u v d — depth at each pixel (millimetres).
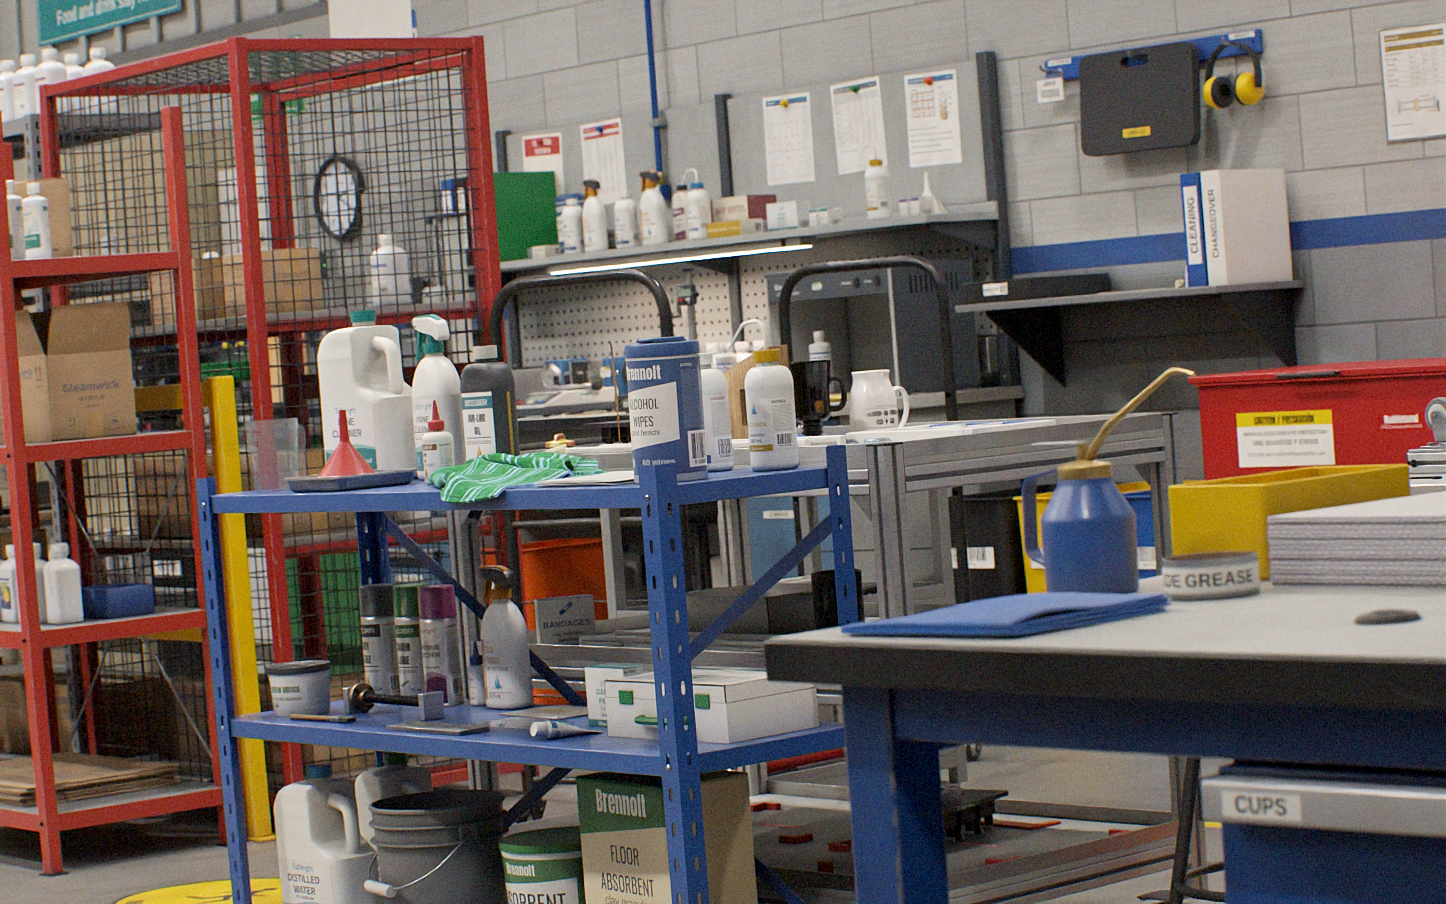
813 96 9838
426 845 5208
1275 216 8438
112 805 7365
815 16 9850
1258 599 2353
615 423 5771
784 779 6479
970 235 9214
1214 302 8729
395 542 7898
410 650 5512
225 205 12217
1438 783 1948
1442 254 8129
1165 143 8692
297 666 5449
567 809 7801
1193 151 8742
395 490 5090
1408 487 2614
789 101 9921
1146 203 8888
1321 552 2409
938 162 9449
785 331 8366
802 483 4714
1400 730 1969
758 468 4757
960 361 9234
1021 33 9197
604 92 10658
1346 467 2668
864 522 8911
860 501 4884
